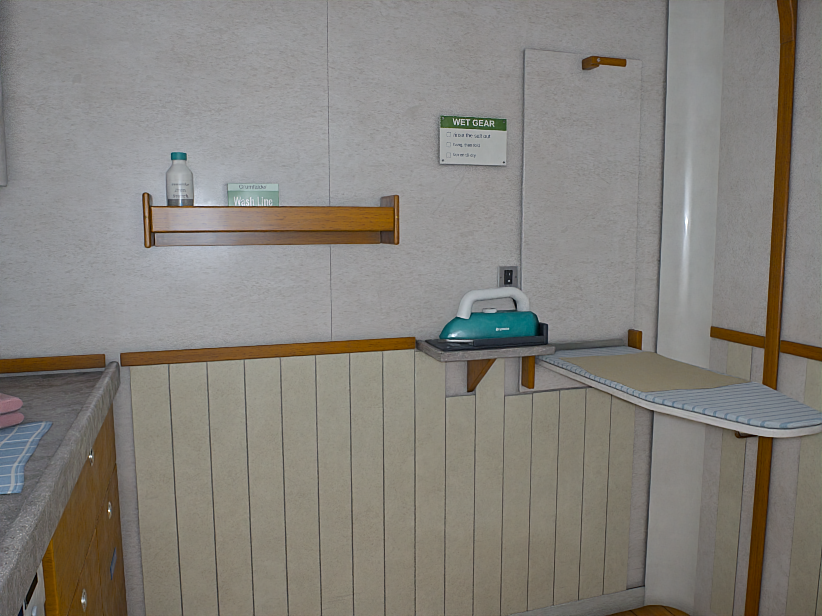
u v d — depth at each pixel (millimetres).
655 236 2068
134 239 1602
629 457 2115
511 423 1967
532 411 1986
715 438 2024
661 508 2174
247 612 1780
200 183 1635
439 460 1907
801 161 1693
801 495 1724
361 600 1880
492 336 1765
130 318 1619
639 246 2054
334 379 1783
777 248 1764
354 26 1709
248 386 1714
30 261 1536
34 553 731
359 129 1743
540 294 1948
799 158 1698
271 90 1663
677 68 2008
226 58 1621
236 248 1680
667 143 2032
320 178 1726
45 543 784
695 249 2051
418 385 1861
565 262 1963
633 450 2134
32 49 1487
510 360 1958
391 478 1867
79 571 1089
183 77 1595
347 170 1745
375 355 1812
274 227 1569
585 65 1888
